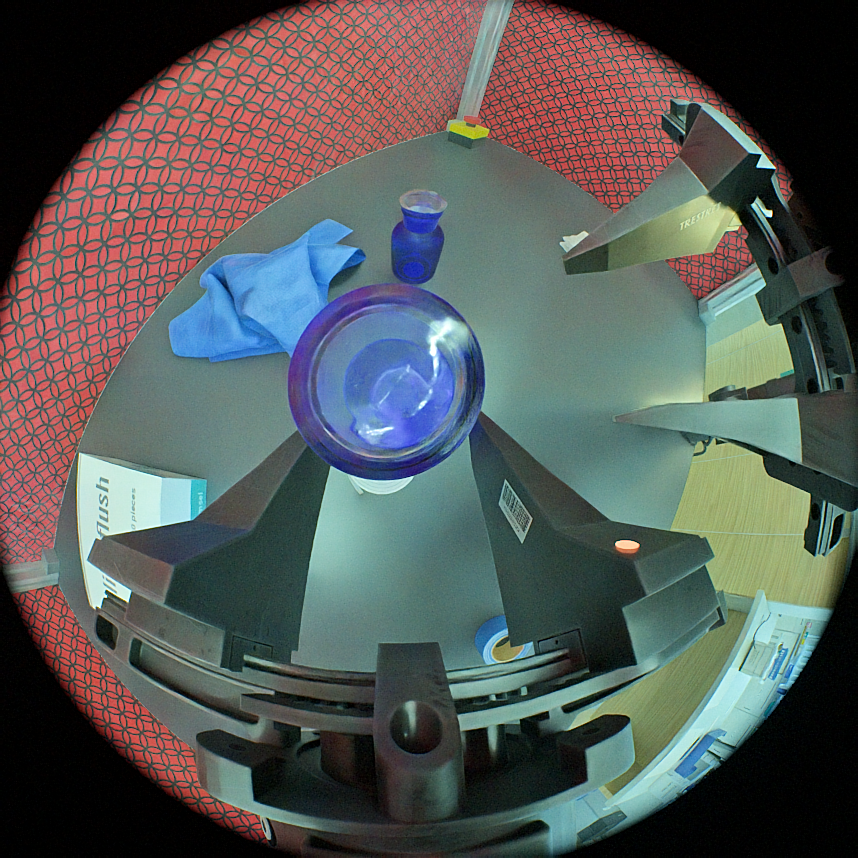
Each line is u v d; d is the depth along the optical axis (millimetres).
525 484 64
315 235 301
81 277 103
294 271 201
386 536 253
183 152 116
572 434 296
